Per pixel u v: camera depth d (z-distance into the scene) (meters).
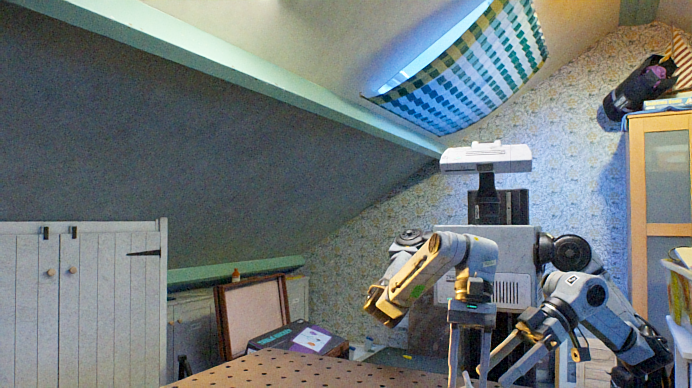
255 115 2.129
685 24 3.155
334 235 4.546
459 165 1.177
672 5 3.010
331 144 2.799
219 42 1.587
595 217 3.489
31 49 1.285
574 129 3.574
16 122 1.480
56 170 1.777
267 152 2.492
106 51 1.419
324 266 4.588
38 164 1.699
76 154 1.756
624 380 2.631
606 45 3.485
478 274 0.831
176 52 1.372
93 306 2.171
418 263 0.879
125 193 2.155
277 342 2.762
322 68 2.067
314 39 1.865
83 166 1.837
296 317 4.353
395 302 0.973
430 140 3.526
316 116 2.415
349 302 4.447
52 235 2.012
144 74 1.578
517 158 1.127
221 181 2.519
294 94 1.875
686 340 1.600
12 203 1.814
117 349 2.275
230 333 2.795
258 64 1.745
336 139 2.773
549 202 3.644
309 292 4.661
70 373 2.067
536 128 3.705
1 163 1.601
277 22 1.678
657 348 0.951
